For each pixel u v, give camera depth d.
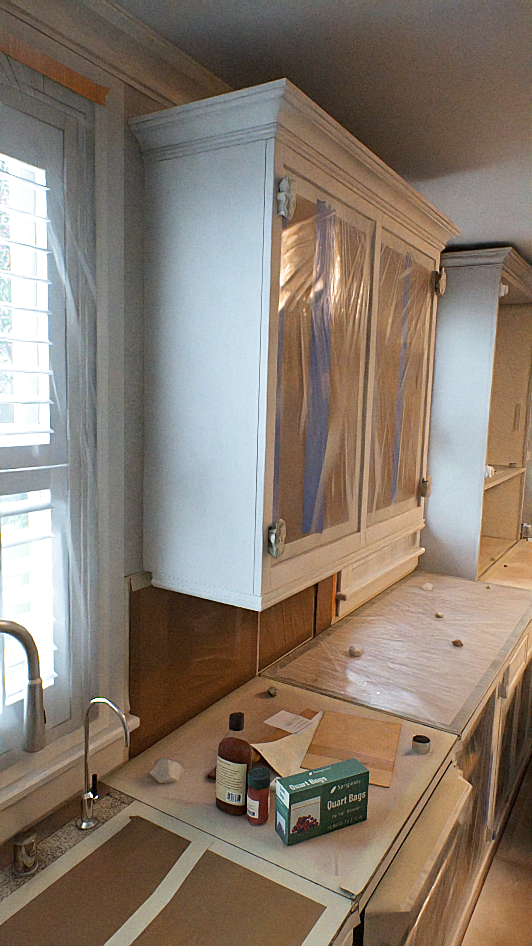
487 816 2.343
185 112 1.285
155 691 1.603
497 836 2.637
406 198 1.756
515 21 1.222
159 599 1.578
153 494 1.492
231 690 1.907
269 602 1.387
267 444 1.328
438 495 3.214
